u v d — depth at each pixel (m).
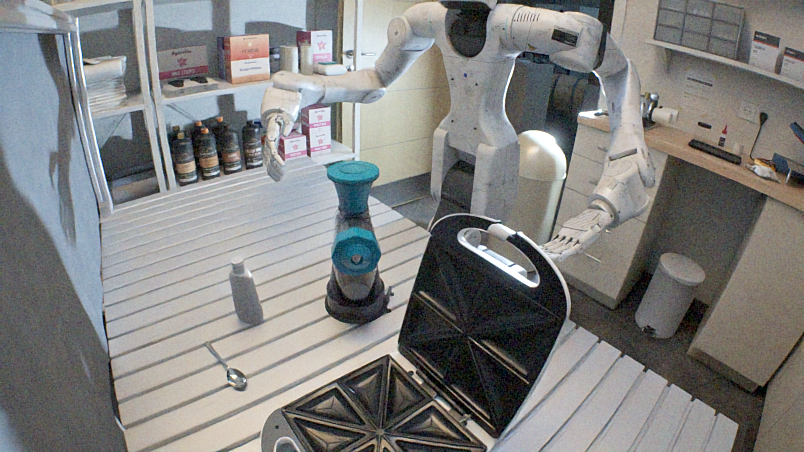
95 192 0.916
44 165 0.447
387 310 0.711
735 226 1.499
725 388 1.268
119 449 0.367
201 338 0.602
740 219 1.472
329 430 0.448
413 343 0.548
